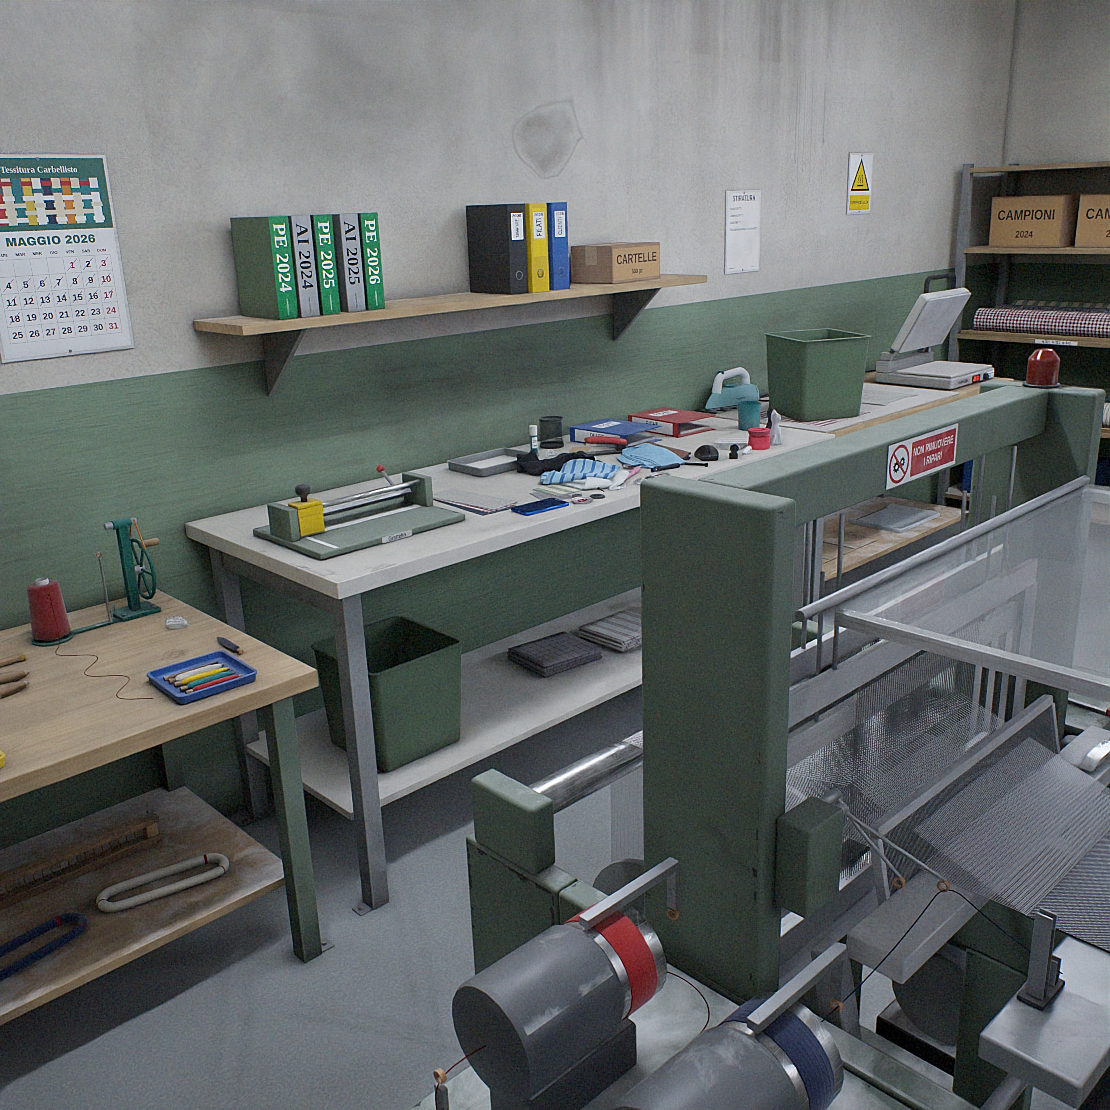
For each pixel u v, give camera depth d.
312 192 2.978
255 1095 2.173
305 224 2.725
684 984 1.161
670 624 1.078
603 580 4.147
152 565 2.640
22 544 2.631
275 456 3.062
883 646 1.225
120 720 2.137
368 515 2.840
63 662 2.428
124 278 2.673
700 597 1.040
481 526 2.778
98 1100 2.174
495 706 3.256
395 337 3.263
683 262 4.100
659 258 3.700
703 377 4.322
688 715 1.090
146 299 2.721
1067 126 5.431
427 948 2.587
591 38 3.563
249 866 2.587
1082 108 5.362
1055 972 1.016
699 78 3.959
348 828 3.101
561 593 3.998
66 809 2.842
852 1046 1.069
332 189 3.018
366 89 3.029
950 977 1.908
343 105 2.990
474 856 1.444
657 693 1.115
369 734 2.608
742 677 1.026
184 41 2.659
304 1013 2.391
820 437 3.660
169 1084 2.208
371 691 2.803
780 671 1.016
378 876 2.719
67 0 2.461
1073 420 1.451
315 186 2.981
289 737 2.388
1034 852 1.272
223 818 2.797
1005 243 5.392
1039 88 5.483
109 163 2.594
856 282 4.954
